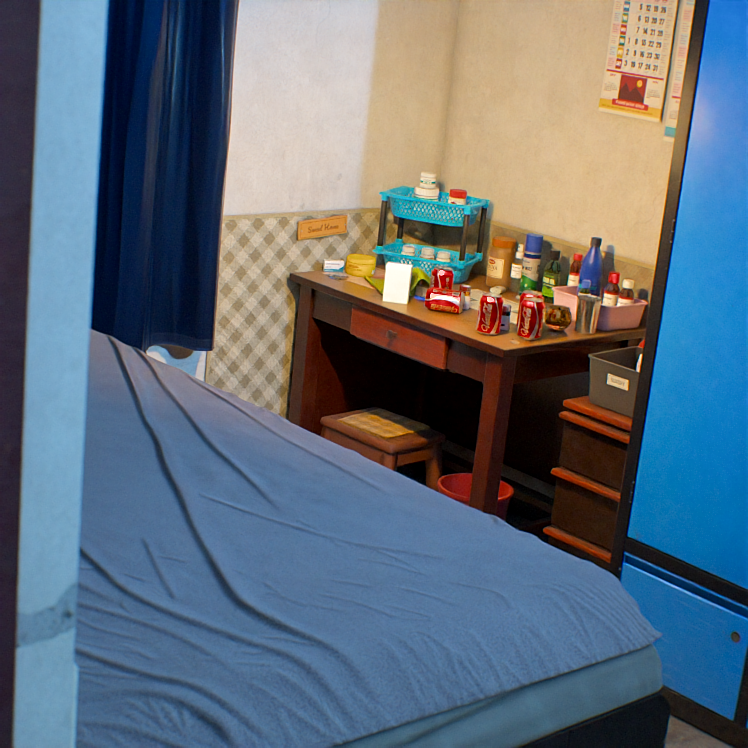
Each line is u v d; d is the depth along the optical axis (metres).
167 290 4.450
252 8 4.422
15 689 1.292
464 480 4.597
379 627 2.462
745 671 3.563
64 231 1.248
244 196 4.591
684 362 3.603
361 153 4.849
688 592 3.670
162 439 3.216
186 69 4.262
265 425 3.400
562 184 4.705
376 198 4.943
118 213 4.177
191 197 4.358
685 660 3.696
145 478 3.012
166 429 3.310
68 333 1.277
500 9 4.817
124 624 2.382
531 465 4.853
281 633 2.402
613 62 4.485
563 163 4.692
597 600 2.704
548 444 4.788
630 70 4.441
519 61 4.781
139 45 4.048
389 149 4.922
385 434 4.678
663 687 3.757
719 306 3.510
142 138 4.121
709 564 3.611
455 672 2.446
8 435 1.219
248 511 2.893
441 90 5.000
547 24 4.677
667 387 3.649
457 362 4.269
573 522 4.287
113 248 4.204
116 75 4.091
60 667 1.368
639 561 3.798
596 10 4.527
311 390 4.817
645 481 3.731
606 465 4.172
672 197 3.575
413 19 4.837
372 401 5.053
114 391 3.539
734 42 3.398
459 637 2.495
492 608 2.581
